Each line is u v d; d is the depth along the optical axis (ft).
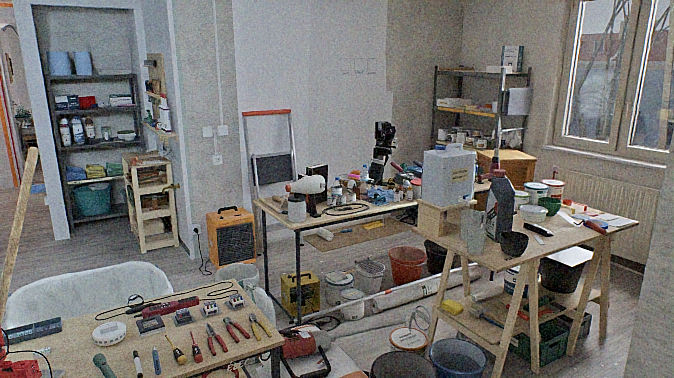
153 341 5.064
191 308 5.724
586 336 9.516
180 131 12.071
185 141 12.199
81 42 15.081
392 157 15.954
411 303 10.775
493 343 7.750
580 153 13.044
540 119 14.091
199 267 12.527
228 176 13.045
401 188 9.703
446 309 8.683
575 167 13.336
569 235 8.073
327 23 13.499
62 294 7.482
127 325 5.363
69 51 14.970
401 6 14.681
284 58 13.071
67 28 14.796
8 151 19.764
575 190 13.044
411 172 11.283
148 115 13.527
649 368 1.718
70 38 14.901
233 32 12.171
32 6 14.203
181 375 4.550
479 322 8.335
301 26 13.107
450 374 7.353
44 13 14.398
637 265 12.223
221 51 12.127
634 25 11.664
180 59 11.653
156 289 7.753
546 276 9.425
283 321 10.042
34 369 4.298
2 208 17.413
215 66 12.139
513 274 9.088
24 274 12.180
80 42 15.067
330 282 10.497
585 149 13.291
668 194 1.581
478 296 8.936
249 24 12.336
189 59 11.764
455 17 15.923
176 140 12.233
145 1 13.451
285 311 9.537
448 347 8.137
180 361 4.651
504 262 7.018
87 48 15.207
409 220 16.189
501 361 7.706
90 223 15.872
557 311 8.628
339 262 12.903
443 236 8.023
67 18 14.733
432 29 15.534
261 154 12.953
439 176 7.756
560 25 13.124
